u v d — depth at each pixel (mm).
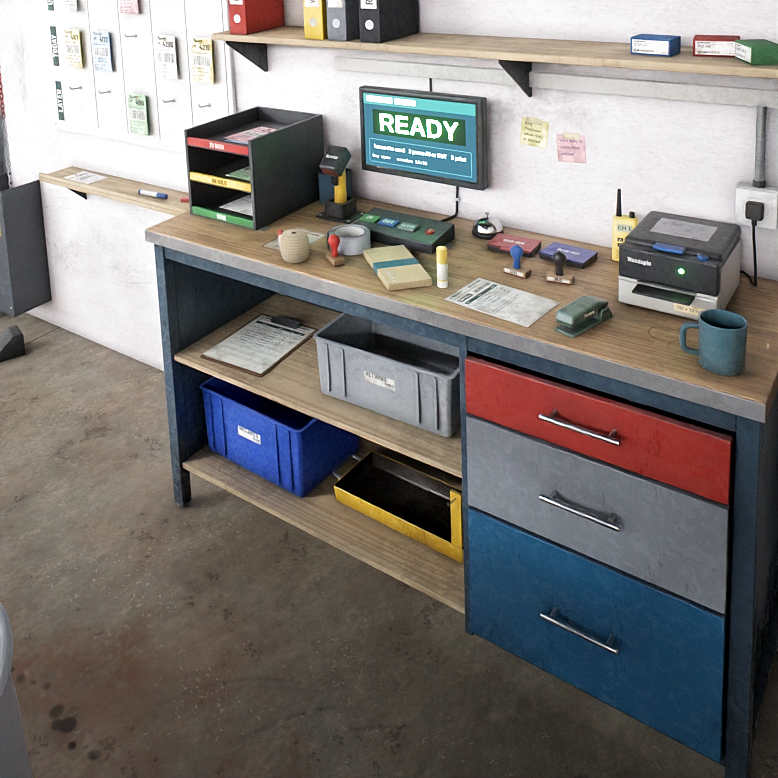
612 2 2114
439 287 2031
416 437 2114
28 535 2581
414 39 2344
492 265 2138
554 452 1787
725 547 1592
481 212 2438
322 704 1978
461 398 1937
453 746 1863
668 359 1664
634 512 1695
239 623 2218
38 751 1904
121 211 3489
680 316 1829
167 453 2940
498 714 1930
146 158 3337
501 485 1882
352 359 2238
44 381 3449
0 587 2384
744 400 1525
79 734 1938
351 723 1928
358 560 2410
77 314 3805
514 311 1888
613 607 1757
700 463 1597
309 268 2181
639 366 1645
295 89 2803
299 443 2410
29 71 3748
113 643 2178
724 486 1576
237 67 2953
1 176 3935
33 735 1942
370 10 2310
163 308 2561
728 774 1675
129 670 2097
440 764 1825
